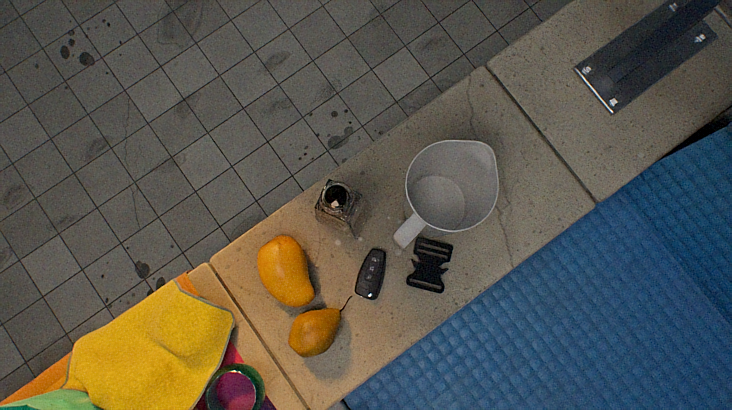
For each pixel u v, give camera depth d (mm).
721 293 783
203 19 1686
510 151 746
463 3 1693
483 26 1681
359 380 699
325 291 717
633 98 749
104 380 634
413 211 571
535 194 737
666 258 818
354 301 715
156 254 1574
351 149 1621
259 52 1669
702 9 570
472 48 1670
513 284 813
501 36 1676
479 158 601
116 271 1566
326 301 715
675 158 718
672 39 637
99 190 1603
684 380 791
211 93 1649
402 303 714
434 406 786
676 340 800
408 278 709
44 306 1552
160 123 1635
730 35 772
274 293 672
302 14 1688
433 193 734
